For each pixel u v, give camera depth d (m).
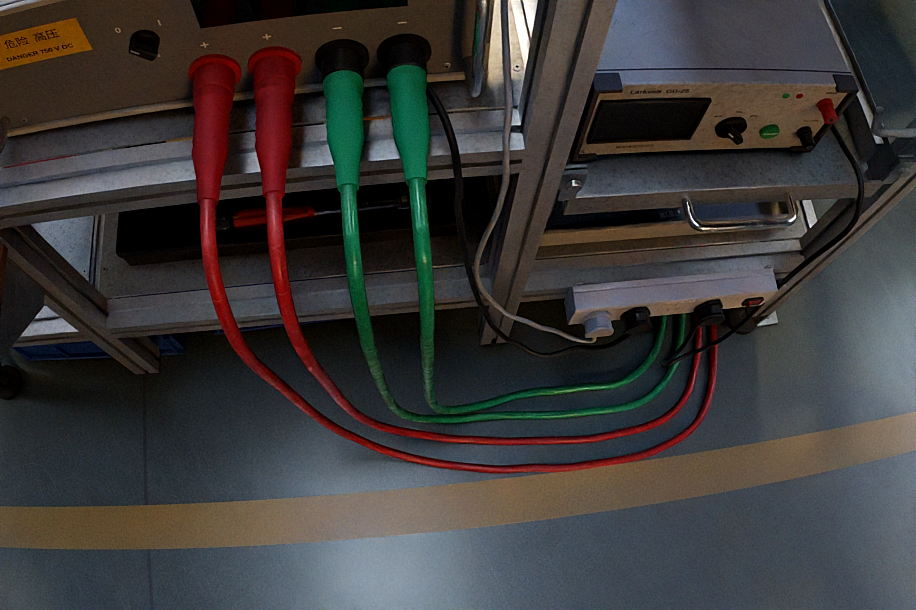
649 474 1.144
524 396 1.170
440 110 0.584
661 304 0.937
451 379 1.190
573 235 0.929
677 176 0.757
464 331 1.218
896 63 1.467
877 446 1.163
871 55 1.469
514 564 1.093
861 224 0.851
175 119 0.615
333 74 0.560
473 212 0.969
